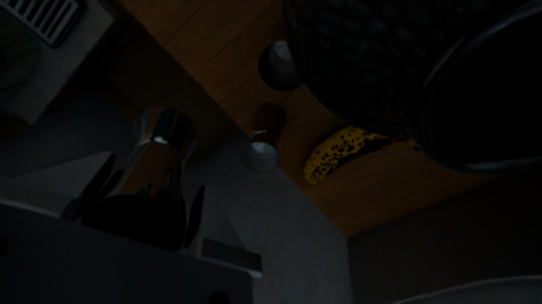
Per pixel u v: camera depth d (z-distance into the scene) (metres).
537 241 0.308
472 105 0.140
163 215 0.157
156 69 1.264
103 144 1.170
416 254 0.378
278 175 0.792
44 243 0.077
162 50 1.211
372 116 0.116
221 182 1.027
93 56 1.150
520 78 0.115
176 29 0.317
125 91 1.346
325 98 0.136
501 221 0.338
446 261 0.347
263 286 0.542
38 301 0.066
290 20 0.141
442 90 0.178
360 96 0.112
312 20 0.117
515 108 0.088
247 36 0.312
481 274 0.315
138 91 1.338
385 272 0.389
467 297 0.321
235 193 0.891
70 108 1.128
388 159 0.378
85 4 0.682
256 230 0.681
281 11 0.293
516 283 0.302
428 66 0.067
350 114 0.129
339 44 0.107
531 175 0.353
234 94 0.353
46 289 0.069
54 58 0.779
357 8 0.098
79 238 0.083
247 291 0.096
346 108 0.129
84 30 0.724
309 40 0.124
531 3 0.058
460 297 0.325
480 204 0.366
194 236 0.128
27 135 0.960
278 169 0.815
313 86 0.139
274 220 0.661
